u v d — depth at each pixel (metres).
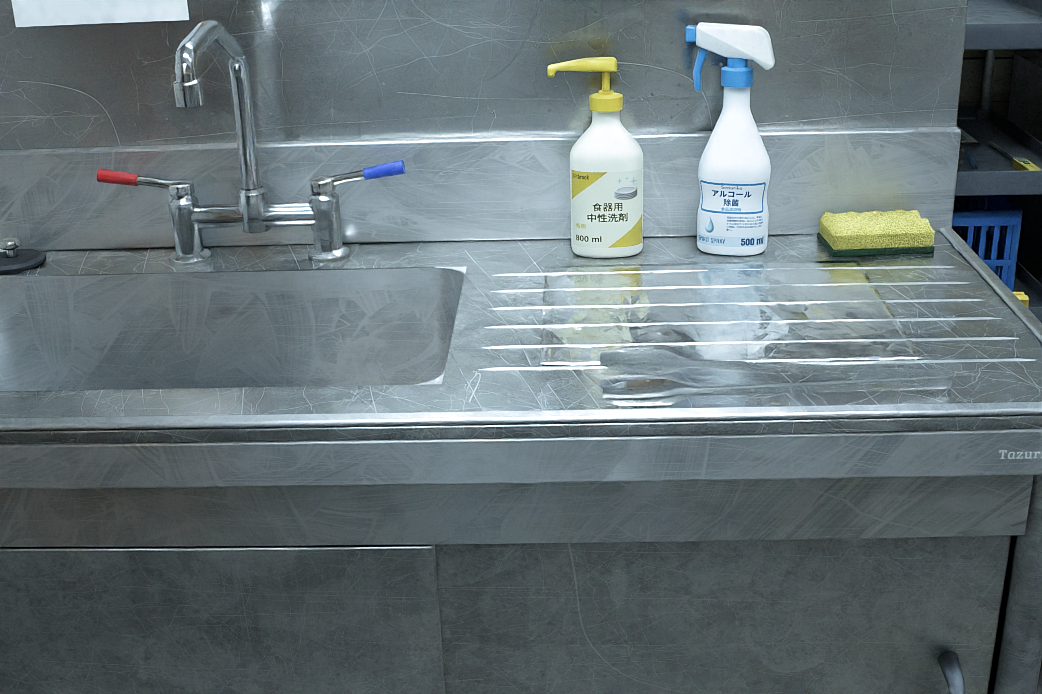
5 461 1.039
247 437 1.024
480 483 1.035
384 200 1.442
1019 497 1.061
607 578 1.130
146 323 1.414
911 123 1.410
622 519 1.079
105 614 1.135
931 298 1.245
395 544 1.095
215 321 1.411
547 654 1.164
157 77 1.412
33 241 1.473
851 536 1.080
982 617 1.136
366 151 1.420
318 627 1.134
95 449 1.032
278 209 1.396
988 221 2.846
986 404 1.006
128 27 1.391
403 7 1.375
